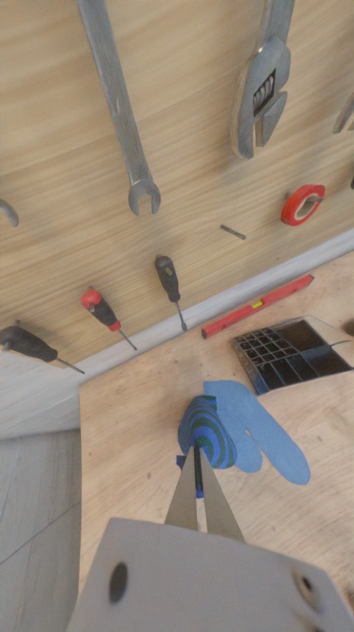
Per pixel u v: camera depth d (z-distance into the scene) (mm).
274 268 565
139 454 473
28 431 756
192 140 211
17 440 751
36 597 674
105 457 487
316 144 284
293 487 390
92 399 584
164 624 60
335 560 348
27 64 145
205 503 112
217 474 420
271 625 61
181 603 63
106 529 79
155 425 501
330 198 389
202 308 573
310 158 297
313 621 62
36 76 149
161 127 193
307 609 64
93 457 494
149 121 186
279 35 158
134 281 337
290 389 480
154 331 559
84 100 162
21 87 150
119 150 192
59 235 227
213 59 179
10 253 222
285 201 342
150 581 66
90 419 550
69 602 757
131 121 150
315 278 656
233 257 404
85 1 117
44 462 815
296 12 187
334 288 618
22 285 257
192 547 73
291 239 444
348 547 352
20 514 684
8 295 261
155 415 515
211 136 217
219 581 66
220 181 260
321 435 422
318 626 62
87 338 411
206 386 526
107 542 76
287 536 364
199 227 305
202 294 469
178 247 319
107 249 267
